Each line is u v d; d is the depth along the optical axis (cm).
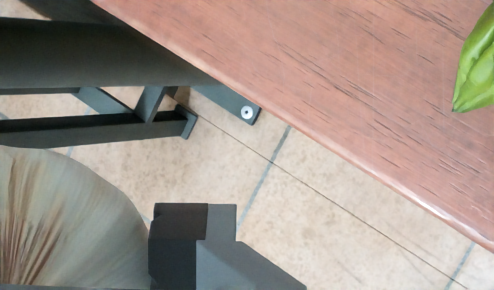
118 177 134.7
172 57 107.9
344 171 121.5
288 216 124.8
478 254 115.2
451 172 34.4
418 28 34.7
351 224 121.5
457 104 32.5
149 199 132.9
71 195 18.9
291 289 15.9
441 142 34.5
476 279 115.5
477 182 34.1
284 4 36.7
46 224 18.5
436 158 34.6
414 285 118.6
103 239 18.9
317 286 123.7
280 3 36.7
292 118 36.8
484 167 33.9
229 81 37.8
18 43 85.5
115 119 116.4
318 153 122.8
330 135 36.2
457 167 34.3
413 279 118.6
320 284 123.5
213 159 128.7
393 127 35.2
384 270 120.0
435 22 34.4
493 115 33.7
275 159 125.2
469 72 31.2
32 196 18.7
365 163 35.7
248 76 37.4
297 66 36.6
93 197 19.2
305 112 36.5
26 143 102.0
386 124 35.3
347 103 35.9
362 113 35.7
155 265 17.9
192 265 17.9
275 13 36.8
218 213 18.6
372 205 120.3
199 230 18.0
